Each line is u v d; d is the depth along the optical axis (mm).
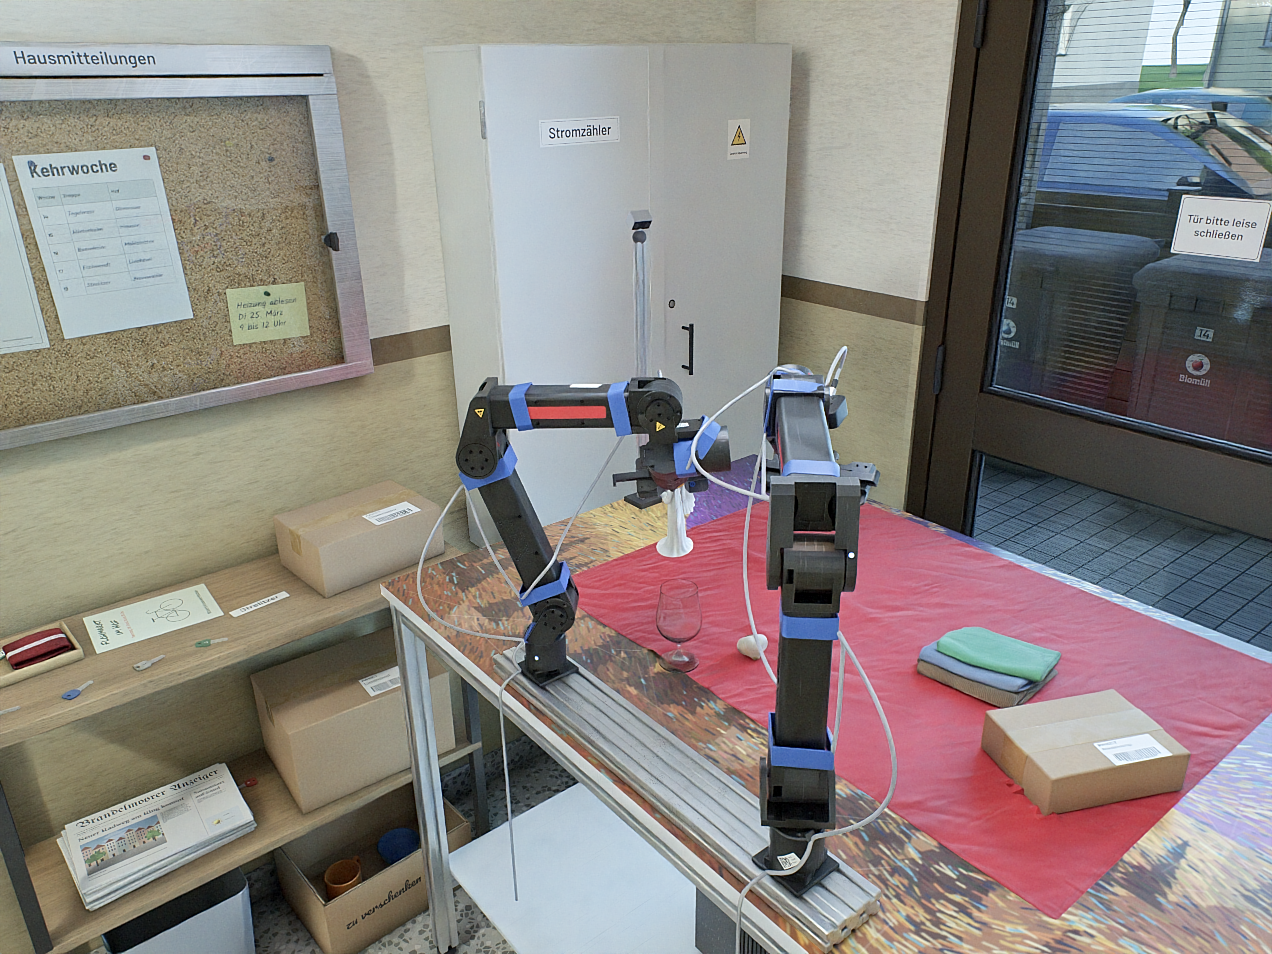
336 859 2346
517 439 2078
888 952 1021
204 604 1835
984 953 1019
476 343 2066
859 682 1460
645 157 2072
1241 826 1183
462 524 2325
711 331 2353
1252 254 1757
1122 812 1204
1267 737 1335
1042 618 1619
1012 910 1070
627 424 1265
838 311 2470
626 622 1628
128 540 1847
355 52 1845
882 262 2327
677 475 1283
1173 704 1402
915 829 1182
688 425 1289
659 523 1981
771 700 1420
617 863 2035
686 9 2296
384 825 2417
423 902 2212
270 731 2008
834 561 935
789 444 1003
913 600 1679
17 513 1716
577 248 2030
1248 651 1525
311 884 2292
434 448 2212
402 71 1912
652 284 2185
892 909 1072
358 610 1828
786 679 994
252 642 1713
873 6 2172
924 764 1288
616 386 1276
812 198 2442
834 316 2485
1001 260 2119
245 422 1920
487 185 1873
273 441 1968
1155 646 1539
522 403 1261
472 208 1933
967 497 2344
